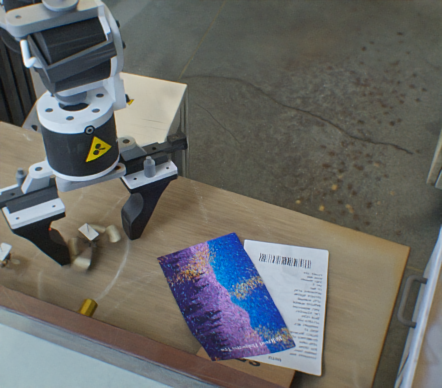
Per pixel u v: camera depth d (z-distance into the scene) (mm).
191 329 632
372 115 1951
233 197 721
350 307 650
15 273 668
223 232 696
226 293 653
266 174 1831
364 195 1795
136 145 625
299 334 629
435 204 1780
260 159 1859
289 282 659
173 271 670
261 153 1871
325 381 609
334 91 2003
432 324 585
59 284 662
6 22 511
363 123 1934
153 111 1304
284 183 1815
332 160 1859
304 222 704
